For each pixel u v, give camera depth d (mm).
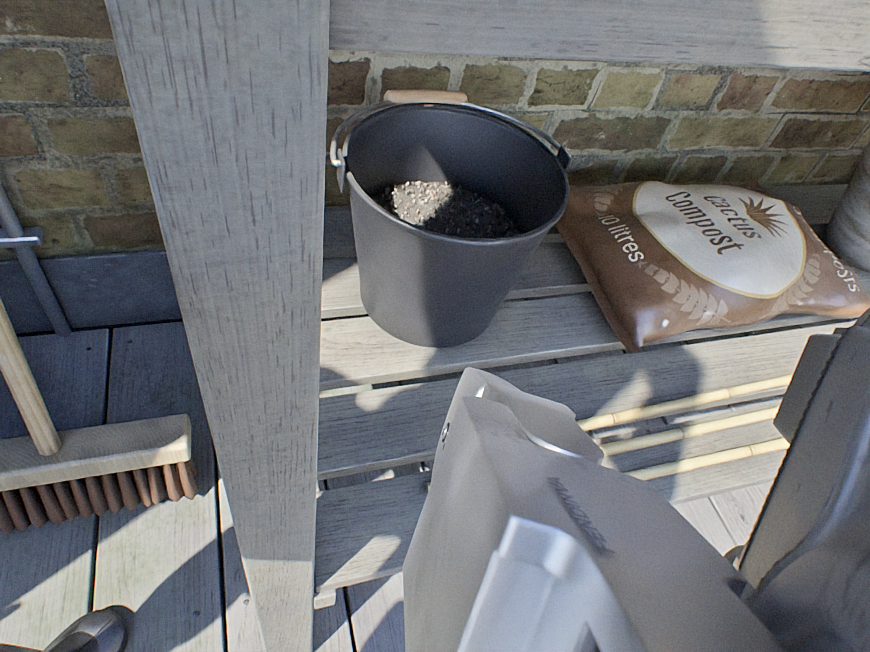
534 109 863
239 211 180
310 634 610
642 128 945
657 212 829
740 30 199
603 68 841
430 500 77
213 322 214
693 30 193
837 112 1052
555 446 69
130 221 814
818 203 1082
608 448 639
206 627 692
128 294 904
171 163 162
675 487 637
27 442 689
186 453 718
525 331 746
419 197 710
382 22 163
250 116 158
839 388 57
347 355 674
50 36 616
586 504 54
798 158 1115
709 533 886
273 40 144
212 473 813
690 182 1085
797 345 819
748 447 674
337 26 161
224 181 171
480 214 708
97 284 872
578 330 764
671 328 736
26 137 690
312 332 234
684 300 743
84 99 677
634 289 736
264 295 211
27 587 686
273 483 325
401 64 749
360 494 570
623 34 187
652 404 694
